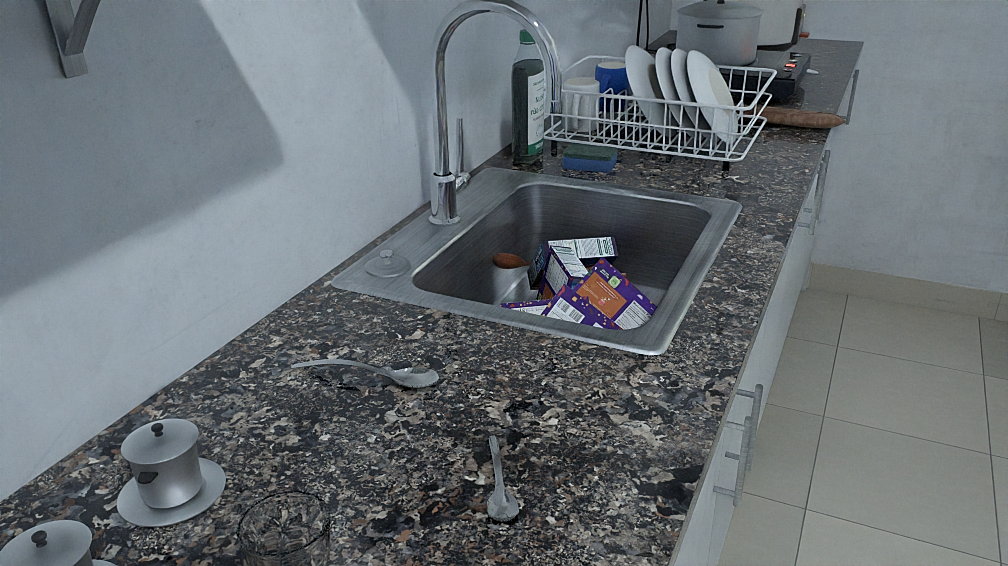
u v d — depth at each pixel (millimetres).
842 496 2052
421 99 1399
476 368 1001
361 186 1281
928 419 2320
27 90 762
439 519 777
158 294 945
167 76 902
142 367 944
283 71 1070
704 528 1324
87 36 784
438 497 803
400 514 784
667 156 1675
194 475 799
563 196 1544
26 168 774
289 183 1121
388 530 766
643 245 1514
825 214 2879
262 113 1048
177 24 902
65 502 807
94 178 841
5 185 759
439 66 1268
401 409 930
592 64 2165
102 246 865
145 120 886
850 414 2343
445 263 1310
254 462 853
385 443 877
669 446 867
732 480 1638
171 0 890
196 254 988
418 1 1336
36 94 770
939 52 2538
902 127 2665
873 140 2716
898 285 2873
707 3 2082
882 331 2736
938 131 2629
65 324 842
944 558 1876
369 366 980
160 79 894
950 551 1894
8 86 745
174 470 776
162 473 771
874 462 2162
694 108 1594
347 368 1005
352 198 1264
